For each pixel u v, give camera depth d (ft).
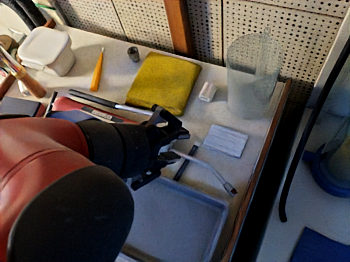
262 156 2.010
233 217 1.953
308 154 2.352
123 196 0.672
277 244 2.203
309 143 2.487
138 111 2.216
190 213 1.995
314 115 2.018
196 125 2.280
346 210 2.227
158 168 1.615
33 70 2.791
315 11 1.876
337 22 1.877
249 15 2.121
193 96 2.394
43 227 0.503
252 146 2.139
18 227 0.485
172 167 2.167
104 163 1.094
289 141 3.404
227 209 1.868
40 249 0.482
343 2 1.750
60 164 0.653
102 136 1.109
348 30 1.815
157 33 2.738
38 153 0.683
